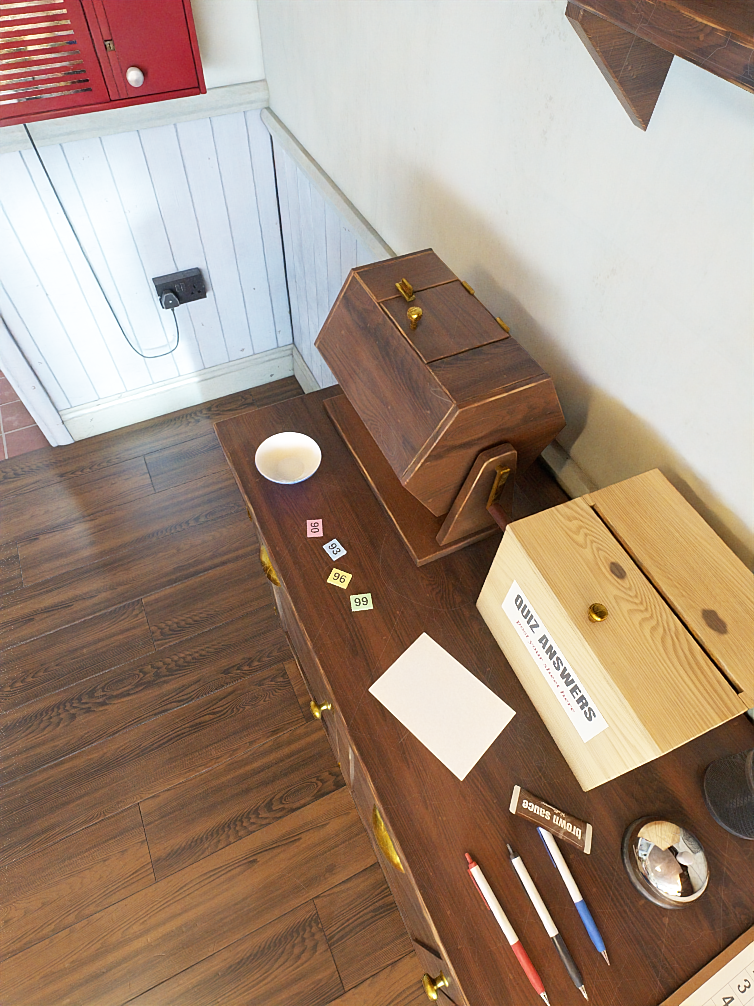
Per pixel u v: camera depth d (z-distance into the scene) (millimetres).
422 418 653
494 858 610
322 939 1288
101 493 1967
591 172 654
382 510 859
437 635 749
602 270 689
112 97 1231
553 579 574
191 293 1834
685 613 556
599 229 672
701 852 578
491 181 818
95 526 1891
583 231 695
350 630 751
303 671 1487
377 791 644
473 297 721
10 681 1600
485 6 713
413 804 637
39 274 1627
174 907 1316
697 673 522
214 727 1540
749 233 518
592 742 590
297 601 773
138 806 1431
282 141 1473
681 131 543
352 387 752
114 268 1706
